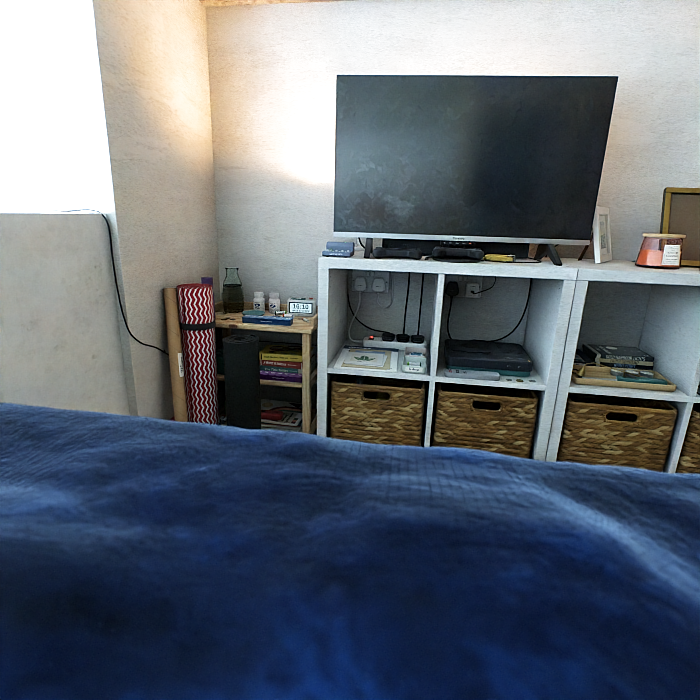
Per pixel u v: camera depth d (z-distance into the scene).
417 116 1.410
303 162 1.769
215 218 1.881
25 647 0.288
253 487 0.501
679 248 1.374
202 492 0.489
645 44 1.490
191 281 1.725
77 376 1.222
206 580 0.374
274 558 0.393
